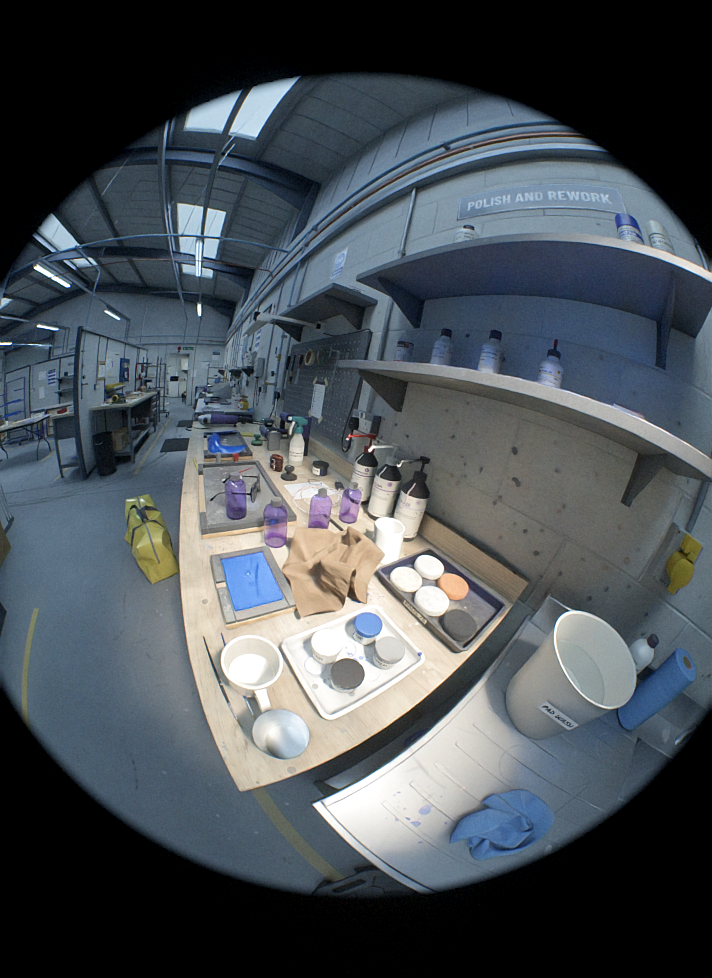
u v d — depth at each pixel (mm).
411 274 517
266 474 916
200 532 562
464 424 653
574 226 210
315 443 1346
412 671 343
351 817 100
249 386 3039
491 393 457
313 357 1233
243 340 3694
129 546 1334
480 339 563
